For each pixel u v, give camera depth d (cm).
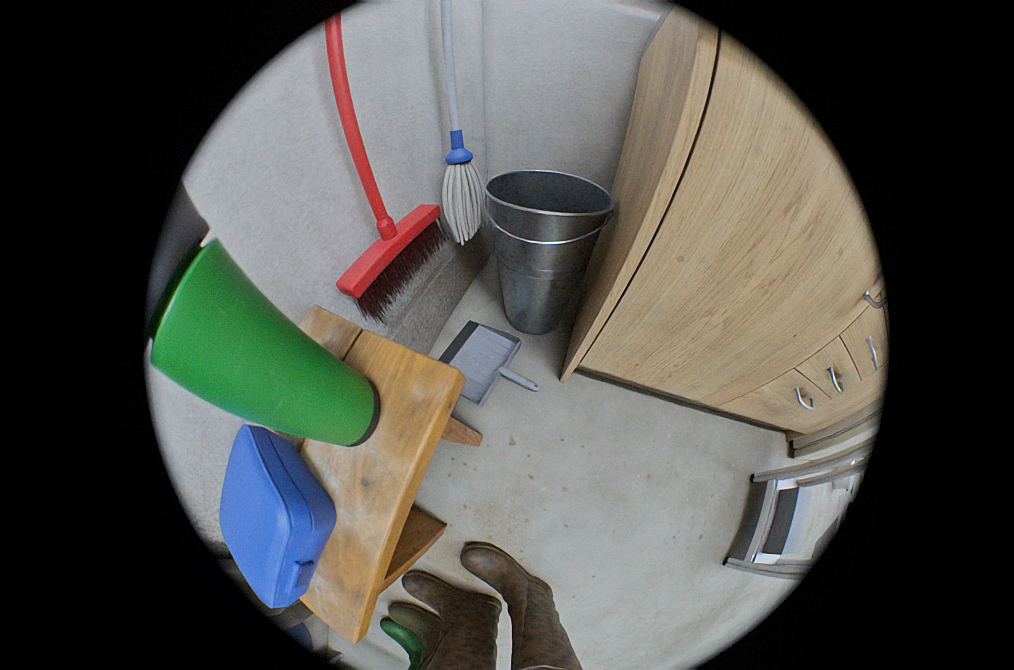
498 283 85.8
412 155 33.3
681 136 9.6
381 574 9.9
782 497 20.6
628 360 42.6
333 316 23.2
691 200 14.2
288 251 18.7
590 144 47.0
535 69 28.7
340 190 22.9
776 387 26.1
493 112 44.8
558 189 49.6
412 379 19.3
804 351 15.6
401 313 53.0
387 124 22.7
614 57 18.3
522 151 56.1
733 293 19.4
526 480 50.4
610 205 35.4
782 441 44.0
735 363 28.6
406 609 22.6
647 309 29.4
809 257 7.7
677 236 18.3
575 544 40.2
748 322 20.9
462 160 38.4
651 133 16.3
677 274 22.2
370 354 20.5
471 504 46.5
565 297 57.1
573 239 36.0
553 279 47.6
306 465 13.2
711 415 57.0
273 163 9.0
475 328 73.8
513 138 52.4
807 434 29.8
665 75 7.7
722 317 23.2
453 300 75.3
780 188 6.2
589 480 50.0
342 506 12.1
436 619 22.6
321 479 13.0
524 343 71.8
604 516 44.1
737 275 17.2
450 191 43.3
